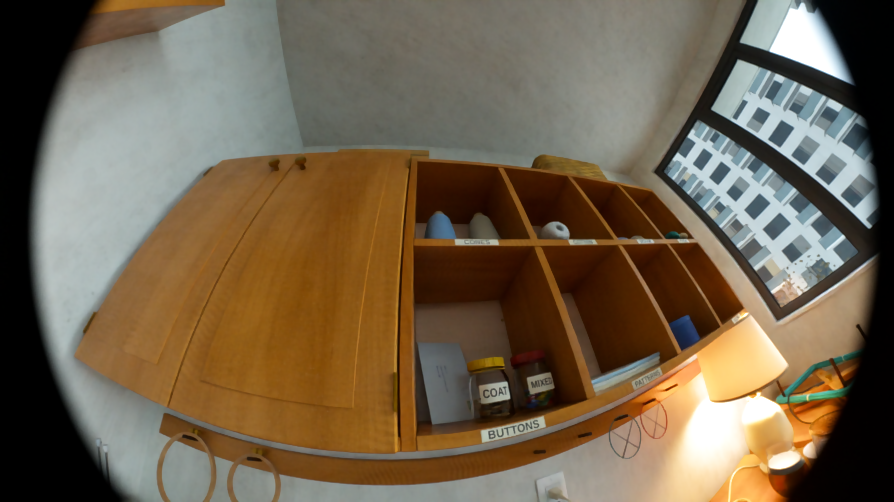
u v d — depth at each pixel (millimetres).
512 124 1140
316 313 249
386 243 350
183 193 368
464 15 718
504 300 559
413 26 734
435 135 1152
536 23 745
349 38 725
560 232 459
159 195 292
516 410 343
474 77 936
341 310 259
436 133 1144
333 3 598
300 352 211
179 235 270
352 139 1098
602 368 463
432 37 780
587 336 538
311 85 842
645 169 1310
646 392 411
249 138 625
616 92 988
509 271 482
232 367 173
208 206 334
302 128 991
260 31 513
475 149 1242
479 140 1201
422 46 805
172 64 242
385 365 225
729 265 720
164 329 163
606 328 475
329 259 308
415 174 533
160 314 172
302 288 268
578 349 283
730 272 711
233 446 225
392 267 320
